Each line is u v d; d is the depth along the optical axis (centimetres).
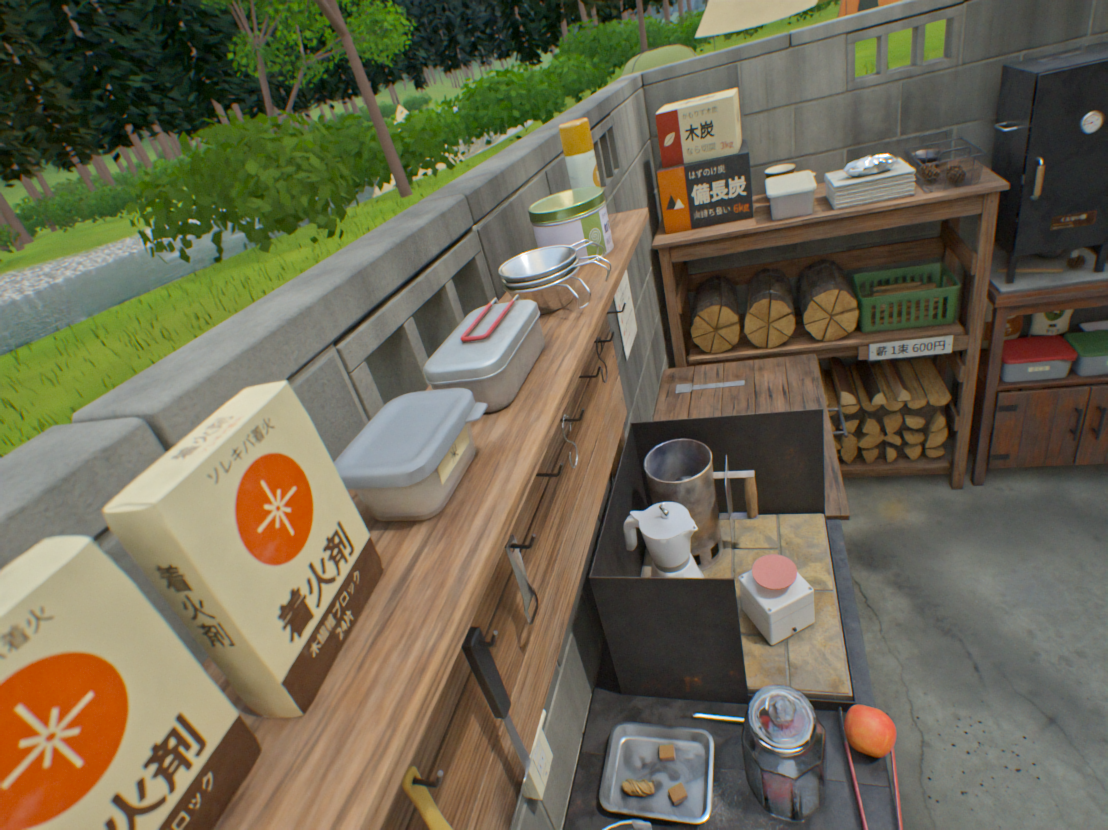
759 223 224.3
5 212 3825.0
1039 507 242.5
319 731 35.9
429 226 79.8
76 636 26.6
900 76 224.5
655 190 263.3
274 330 53.5
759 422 142.7
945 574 227.3
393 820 53.3
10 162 3975.1
